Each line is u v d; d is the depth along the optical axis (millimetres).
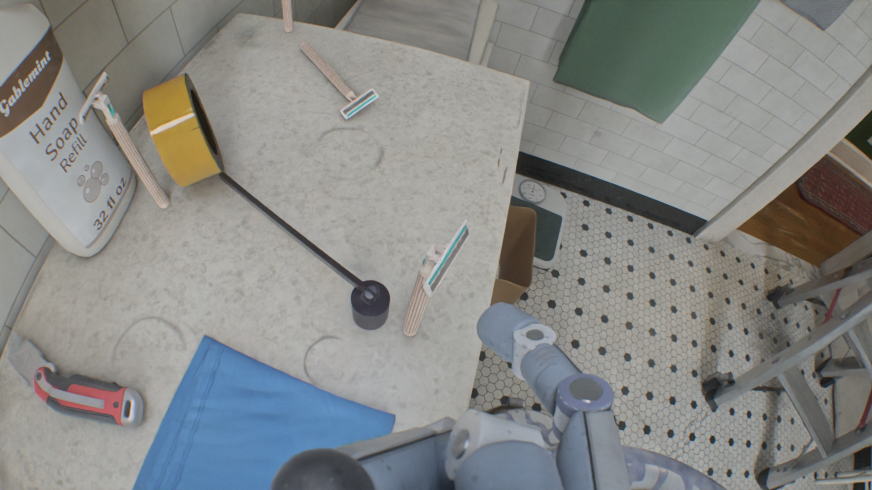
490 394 1088
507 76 485
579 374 126
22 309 254
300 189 361
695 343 1267
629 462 356
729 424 1142
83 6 253
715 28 712
